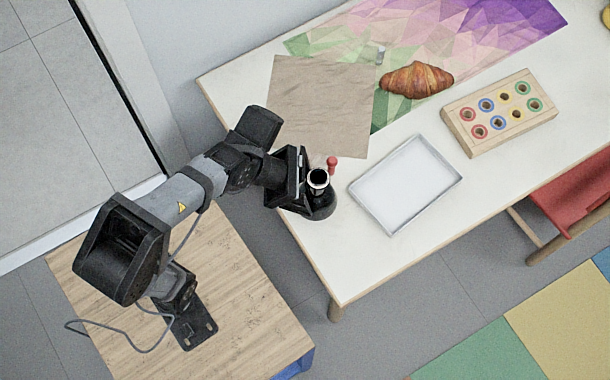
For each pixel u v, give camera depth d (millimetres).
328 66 1383
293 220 1271
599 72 1391
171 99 1457
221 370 1197
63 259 1262
